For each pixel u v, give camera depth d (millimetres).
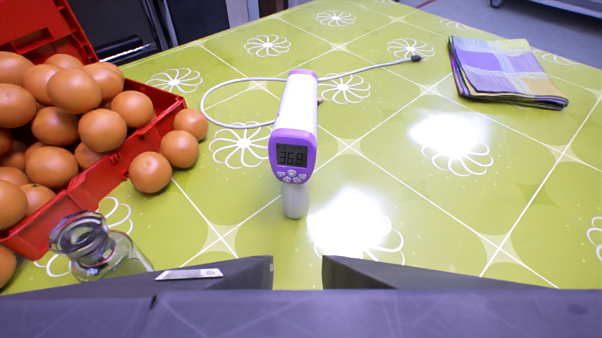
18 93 326
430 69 602
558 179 409
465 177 409
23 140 419
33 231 313
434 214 368
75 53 463
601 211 374
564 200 385
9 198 281
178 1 814
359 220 362
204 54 634
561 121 494
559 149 449
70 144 379
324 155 435
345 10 805
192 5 856
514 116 502
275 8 1440
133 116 379
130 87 492
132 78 568
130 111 377
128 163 397
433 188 396
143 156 361
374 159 431
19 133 411
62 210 334
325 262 104
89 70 363
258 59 622
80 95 326
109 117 345
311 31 715
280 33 706
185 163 392
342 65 609
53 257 326
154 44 927
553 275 318
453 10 2969
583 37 2586
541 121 493
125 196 382
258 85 557
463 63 581
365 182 402
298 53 641
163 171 363
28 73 344
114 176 384
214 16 939
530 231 354
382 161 428
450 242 343
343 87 555
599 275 319
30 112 337
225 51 644
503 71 580
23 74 356
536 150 447
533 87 531
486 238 347
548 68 609
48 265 320
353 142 454
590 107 521
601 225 360
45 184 338
